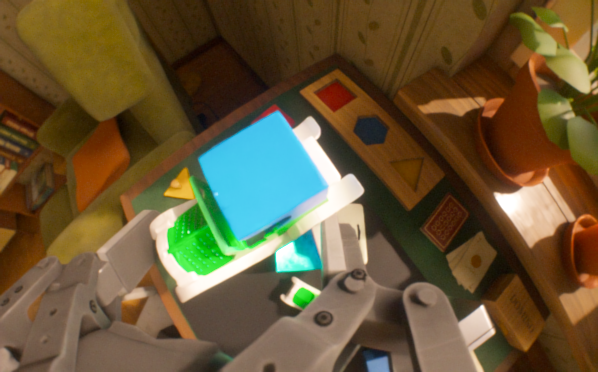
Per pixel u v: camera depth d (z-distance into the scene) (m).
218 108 1.310
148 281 1.024
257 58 1.084
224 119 0.440
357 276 0.057
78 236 0.489
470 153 0.254
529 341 0.245
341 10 0.392
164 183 0.404
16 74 0.664
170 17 1.113
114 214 0.520
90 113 0.335
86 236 0.498
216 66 1.422
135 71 0.338
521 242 0.220
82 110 0.698
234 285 0.342
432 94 0.282
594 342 0.158
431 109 0.275
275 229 0.078
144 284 1.020
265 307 0.330
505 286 0.284
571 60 0.100
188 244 0.079
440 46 0.274
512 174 0.238
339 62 0.471
